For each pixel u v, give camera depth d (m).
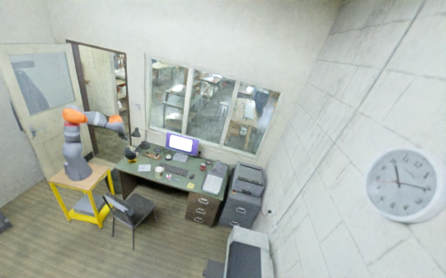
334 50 1.401
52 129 2.129
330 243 0.884
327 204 1.001
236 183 2.161
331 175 1.040
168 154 2.396
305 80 1.849
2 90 1.693
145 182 2.881
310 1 1.493
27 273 1.513
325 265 0.869
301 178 1.402
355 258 0.711
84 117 1.458
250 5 1.591
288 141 1.923
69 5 1.837
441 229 0.453
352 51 1.142
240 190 2.210
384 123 0.757
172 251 2.054
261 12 1.605
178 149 2.409
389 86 0.776
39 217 1.982
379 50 0.890
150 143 2.656
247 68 1.892
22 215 1.942
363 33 1.062
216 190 2.119
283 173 1.812
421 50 0.648
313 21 1.567
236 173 2.205
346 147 0.974
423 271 0.464
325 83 1.421
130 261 1.854
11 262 1.543
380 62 0.865
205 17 1.706
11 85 1.554
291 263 1.182
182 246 2.133
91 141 2.967
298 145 1.635
